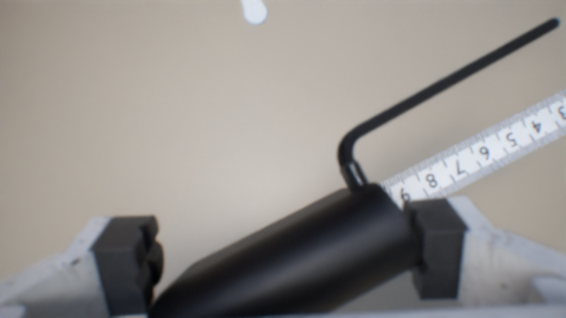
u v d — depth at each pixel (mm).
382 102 288
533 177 278
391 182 137
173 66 296
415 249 90
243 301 85
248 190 281
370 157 283
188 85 293
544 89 287
